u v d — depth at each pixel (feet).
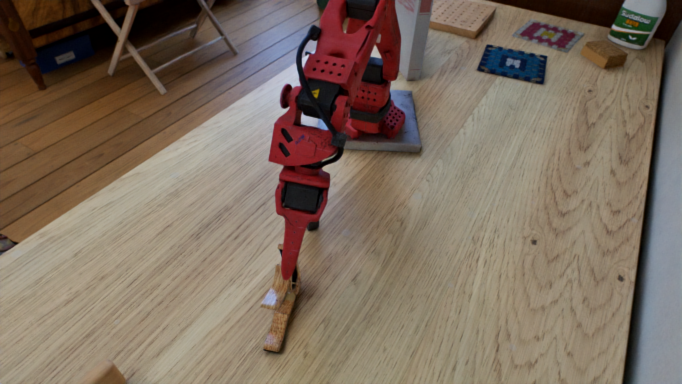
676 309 1.326
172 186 1.902
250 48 8.423
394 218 1.801
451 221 1.799
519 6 3.833
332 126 1.238
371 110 1.915
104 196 1.844
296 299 1.503
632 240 1.752
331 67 1.290
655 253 1.702
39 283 1.519
